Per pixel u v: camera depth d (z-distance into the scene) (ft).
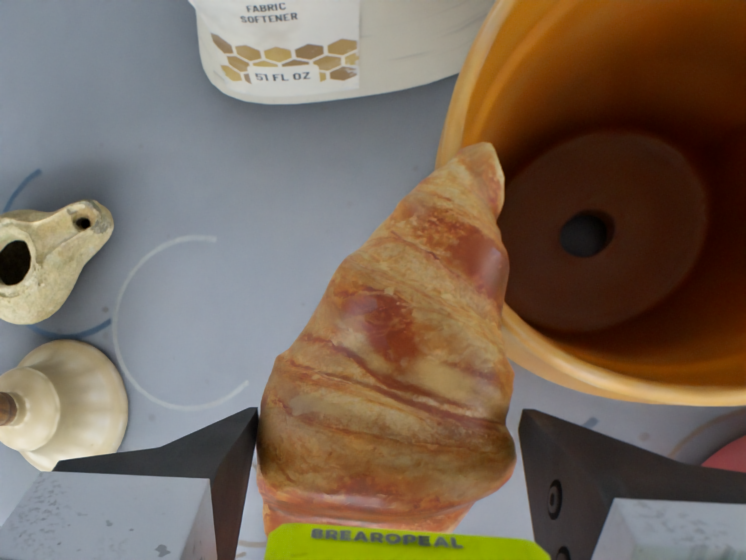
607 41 0.668
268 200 1.023
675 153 0.797
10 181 1.187
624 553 0.299
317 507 0.503
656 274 0.824
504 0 0.532
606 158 0.824
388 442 0.461
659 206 0.811
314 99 0.935
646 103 0.763
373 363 0.479
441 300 0.459
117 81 1.086
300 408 0.494
